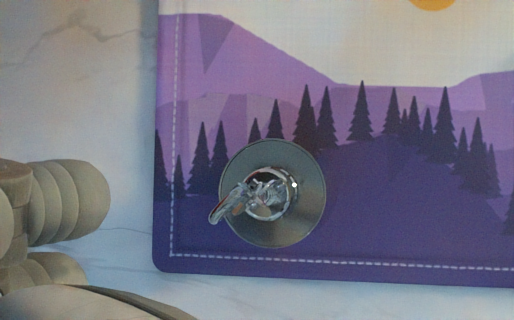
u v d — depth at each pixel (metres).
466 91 0.325
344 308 0.336
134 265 0.347
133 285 0.348
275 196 0.282
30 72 0.350
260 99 0.336
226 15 0.337
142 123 0.345
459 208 0.327
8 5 0.351
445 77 0.326
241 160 0.297
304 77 0.334
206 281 0.343
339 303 0.337
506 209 0.325
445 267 0.329
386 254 0.332
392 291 0.334
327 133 0.333
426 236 0.330
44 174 0.157
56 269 0.173
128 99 0.345
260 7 0.335
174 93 0.341
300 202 0.295
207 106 0.339
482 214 0.326
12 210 0.149
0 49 0.352
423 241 0.330
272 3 0.334
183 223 0.342
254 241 0.298
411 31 0.327
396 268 0.332
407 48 0.328
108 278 0.349
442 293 0.331
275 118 0.336
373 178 0.331
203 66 0.339
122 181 0.347
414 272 0.331
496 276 0.326
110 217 0.348
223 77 0.338
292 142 0.294
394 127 0.330
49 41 0.349
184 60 0.340
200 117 0.340
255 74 0.336
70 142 0.349
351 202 0.333
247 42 0.336
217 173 0.340
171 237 0.343
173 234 0.343
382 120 0.330
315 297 0.338
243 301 0.342
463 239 0.328
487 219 0.326
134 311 0.080
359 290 0.335
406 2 0.327
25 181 0.151
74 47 0.347
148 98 0.344
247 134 0.338
